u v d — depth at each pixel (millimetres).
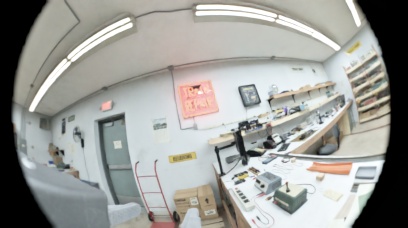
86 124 1682
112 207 54
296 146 1020
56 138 1441
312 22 912
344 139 1201
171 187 1512
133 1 611
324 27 888
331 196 141
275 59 2252
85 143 1569
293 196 268
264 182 519
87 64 1052
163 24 1046
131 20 797
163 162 1618
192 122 1801
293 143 1181
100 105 1811
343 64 1439
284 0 703
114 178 1666
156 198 1435
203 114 1808
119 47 1116
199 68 2064
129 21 797
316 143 1734
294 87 2074
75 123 1657
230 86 1987
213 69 2068
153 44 1313
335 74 1960
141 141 1686
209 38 1458
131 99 1867
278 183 468
